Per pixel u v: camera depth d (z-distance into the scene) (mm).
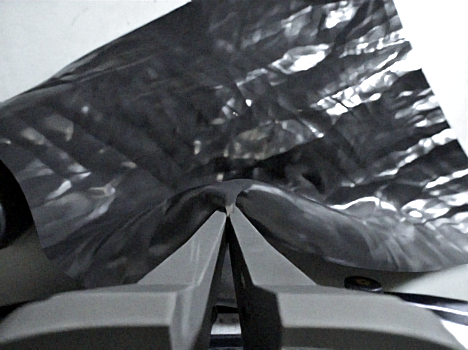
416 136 250
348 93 229
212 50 242
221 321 195
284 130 219
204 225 101
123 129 220
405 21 253
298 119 220
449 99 254
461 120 254
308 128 220
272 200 131
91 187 210
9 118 204
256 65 235
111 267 125
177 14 248
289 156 222
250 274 73
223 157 221
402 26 252
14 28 248
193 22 247
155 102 223
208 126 219
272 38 245
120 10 250
